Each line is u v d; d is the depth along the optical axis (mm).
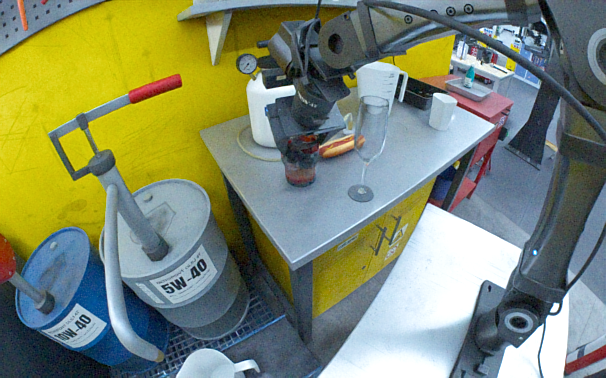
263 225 471
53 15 287
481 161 2204
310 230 458
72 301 398
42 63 344
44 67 355
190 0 531
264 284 1304
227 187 906
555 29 97
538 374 183
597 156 83
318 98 303
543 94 1808
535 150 2171
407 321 299
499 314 206
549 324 237
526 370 196
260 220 479
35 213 513
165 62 606
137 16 467
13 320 307
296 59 290
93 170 334
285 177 580
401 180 565
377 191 537
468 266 356
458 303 308
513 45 6667
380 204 505
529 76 6690
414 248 395
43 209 533
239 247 1300
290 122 385
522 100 4452
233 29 669
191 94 721
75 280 450
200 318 709
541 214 160
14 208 439
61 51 370
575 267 1107
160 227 611
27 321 311
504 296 199
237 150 679
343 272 925
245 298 957
